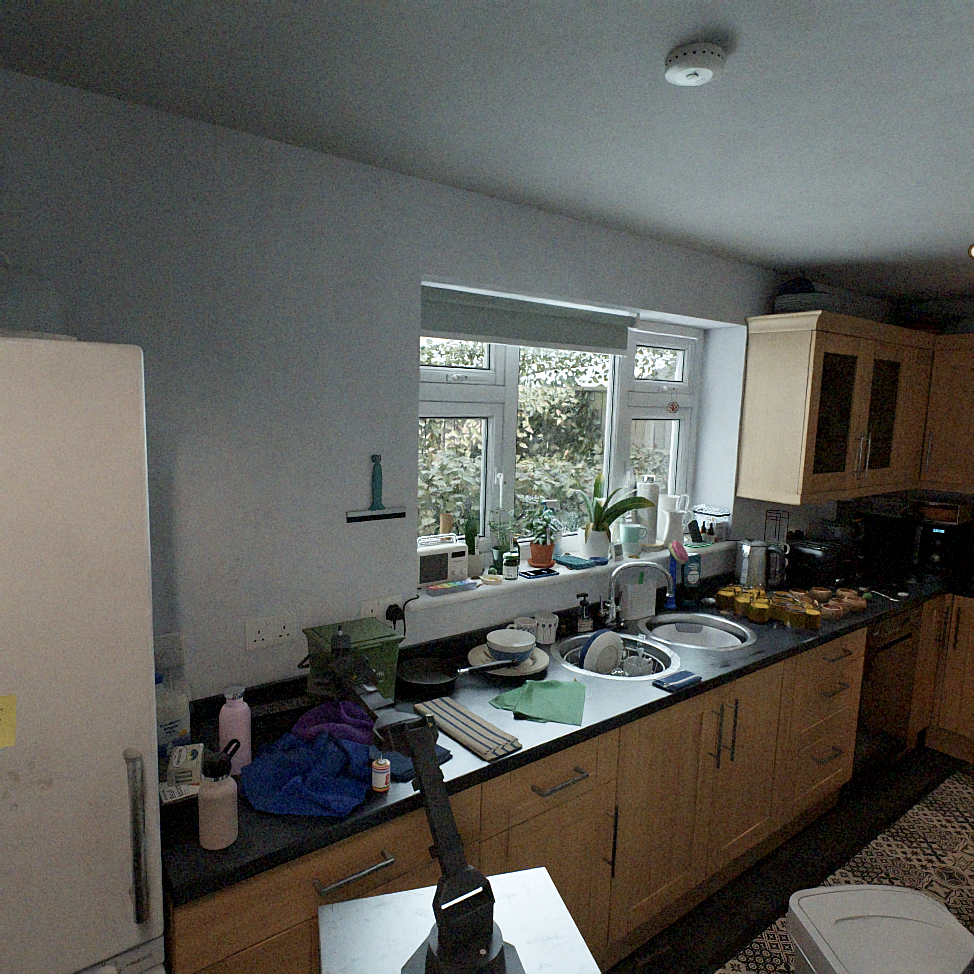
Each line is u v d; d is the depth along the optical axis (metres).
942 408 3.652
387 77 1.376
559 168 1.881
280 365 1.811
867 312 3.839
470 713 1.849
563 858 1.854
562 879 1.862
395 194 1.957
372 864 1.458
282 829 1.351
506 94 1.437
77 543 1.001
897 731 3.251
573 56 1.271
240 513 1.793
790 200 2.111
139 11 1.162
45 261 1.468
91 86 1.454
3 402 0.926
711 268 2.909
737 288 3.043
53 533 0.980
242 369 1.751
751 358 3.131
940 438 3.668
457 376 2.400
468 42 1.232
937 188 1.959
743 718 2.360
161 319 1.621
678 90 1.396
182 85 1.437
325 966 1.149
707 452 3.326
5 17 1.192
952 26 1.138
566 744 1.768
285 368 1.820
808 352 2.919
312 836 1.337
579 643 2.510
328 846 1.385
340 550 1.986
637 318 2.775
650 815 2.084
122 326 1.573
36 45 1.287
